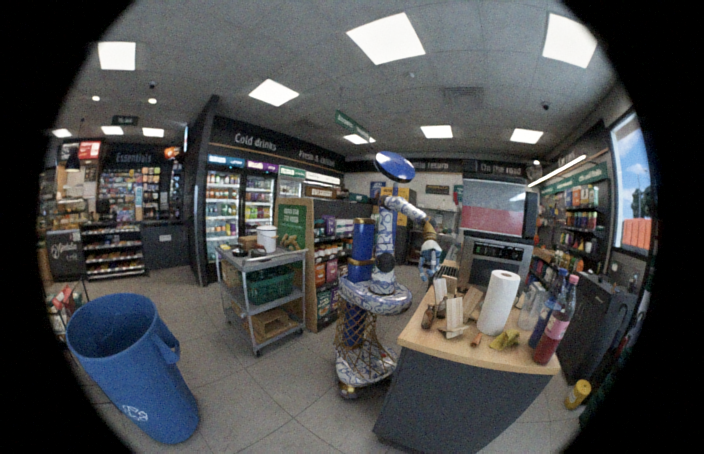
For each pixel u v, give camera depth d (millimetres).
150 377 302
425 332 564
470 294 642
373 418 794
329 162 5326
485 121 2204
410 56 1316
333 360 1375
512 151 2921
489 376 359
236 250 1427
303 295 1618
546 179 2456
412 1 631
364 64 1568
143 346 337
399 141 4028
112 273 1382
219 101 2116
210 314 1669
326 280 1921
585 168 1039
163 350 452
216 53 1087
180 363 858
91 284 882
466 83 1498
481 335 479
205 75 1394
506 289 464
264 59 1399
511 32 521
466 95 1714
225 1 481
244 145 3185
